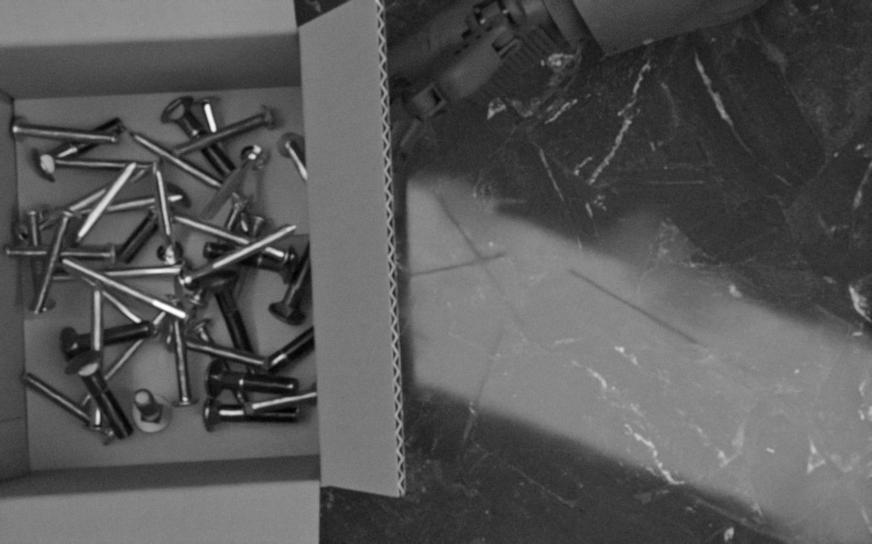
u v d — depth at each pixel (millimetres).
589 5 756
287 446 890
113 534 715
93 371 851
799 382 900
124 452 890
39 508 728
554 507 897
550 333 901
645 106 906
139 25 737
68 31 738
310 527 714
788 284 902
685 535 897
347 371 697
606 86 906
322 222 719
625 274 902
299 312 881
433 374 900
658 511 897
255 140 896
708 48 907
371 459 675
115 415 861
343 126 692
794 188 904
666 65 907
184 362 873
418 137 905
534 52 803
